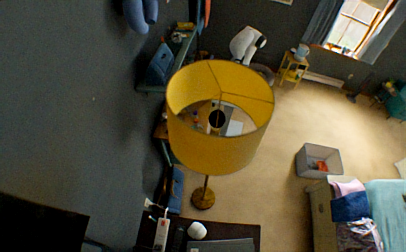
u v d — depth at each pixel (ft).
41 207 0.862
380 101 8.986
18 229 0.642
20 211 0.677
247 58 4.078
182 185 5.746
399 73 8.110
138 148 3.464
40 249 0.796
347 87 10.234
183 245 2.206
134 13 1.824
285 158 6.898
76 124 1.571
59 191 1.342
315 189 5.432
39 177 1.097
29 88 0.932
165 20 3.693
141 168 3.741
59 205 1.329
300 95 9.340
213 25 8.290
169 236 2.260
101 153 2.121
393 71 8.153
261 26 7.998
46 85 1.097
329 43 8.137
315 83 10.278
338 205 3.998
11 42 0.692
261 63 10.012
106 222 2.267
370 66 8.423
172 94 1.706
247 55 4.009
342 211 3.837
